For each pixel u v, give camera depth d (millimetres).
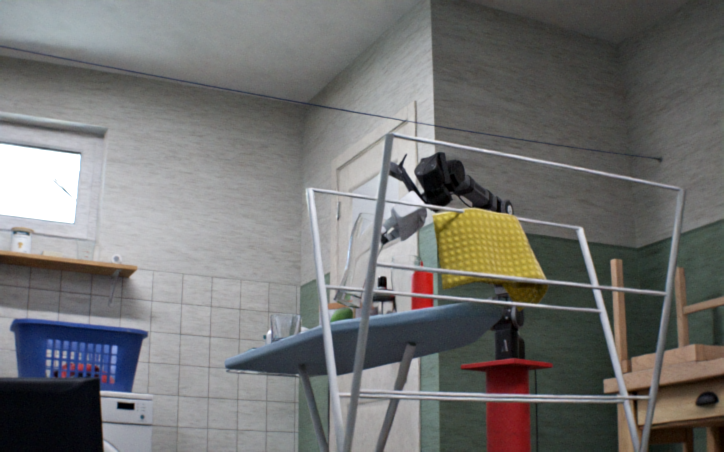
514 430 2273
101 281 4239
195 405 4289
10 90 4259
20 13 3875
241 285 4549
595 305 3737
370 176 4091
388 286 3796
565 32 4062
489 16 3880
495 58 3832
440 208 1717
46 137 4389
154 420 4182
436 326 1874
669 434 3230
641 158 3964
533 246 3668
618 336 3228
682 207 1593
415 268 1377
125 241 4340
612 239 3870
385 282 2282
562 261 3716
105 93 4478
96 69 4480
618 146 4026
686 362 2897
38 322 3507
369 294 1341
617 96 4107
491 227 1738
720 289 3431
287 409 4487
